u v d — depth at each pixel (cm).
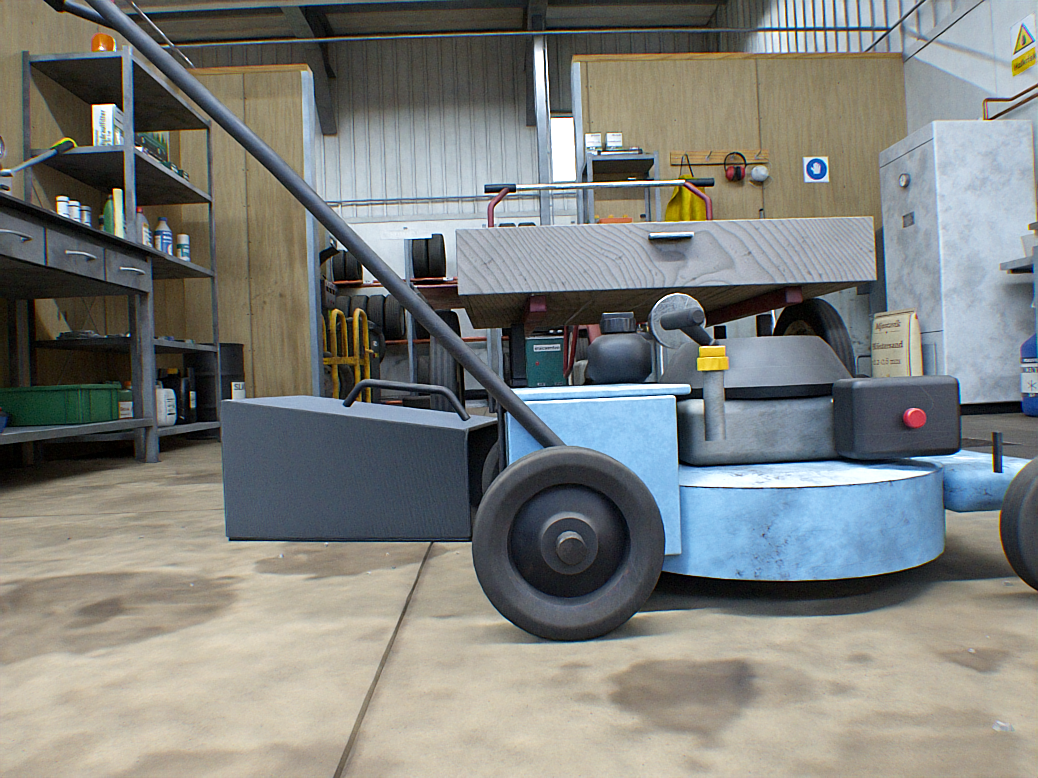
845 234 165.1
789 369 93.3
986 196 384.8
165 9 727.5
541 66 816.7
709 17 953.6
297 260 499.9
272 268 499.3
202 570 116.3
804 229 164.7
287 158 499.4
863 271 165.2
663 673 68.9
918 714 57.8
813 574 81.8
